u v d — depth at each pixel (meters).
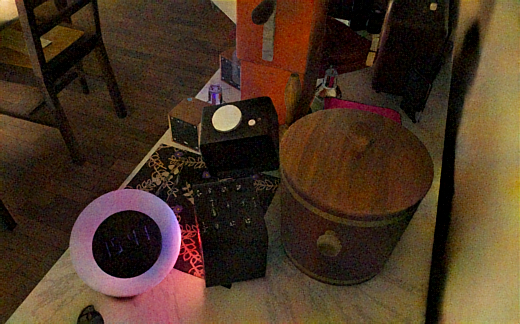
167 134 0.768
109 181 1.860
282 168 0.498
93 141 2.041
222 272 0.523
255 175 0.699
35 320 0.516
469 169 0.621
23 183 1.837
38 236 1.645
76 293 0.543
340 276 0.538
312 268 0.545
